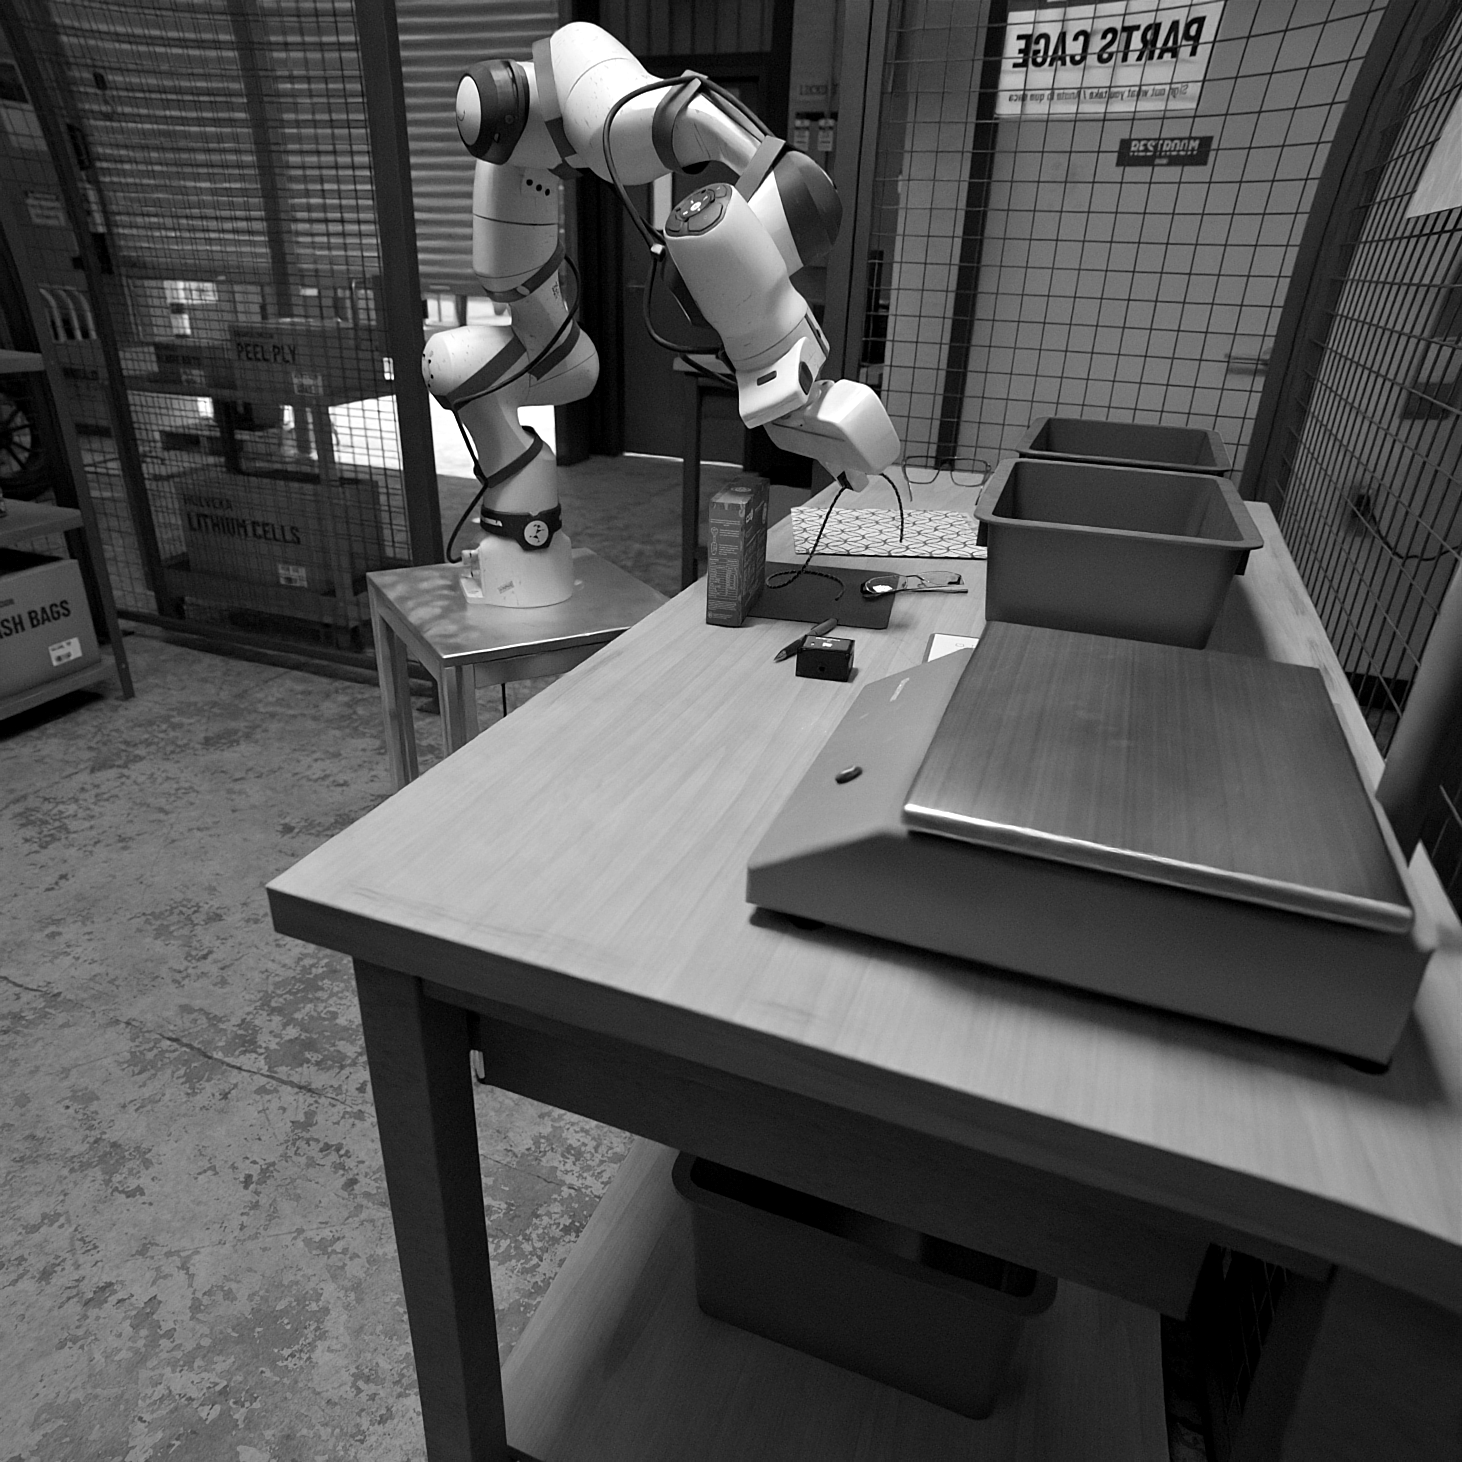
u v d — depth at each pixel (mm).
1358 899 455
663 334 6208
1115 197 2968
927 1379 970
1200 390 3079
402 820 696
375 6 2269
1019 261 3125
